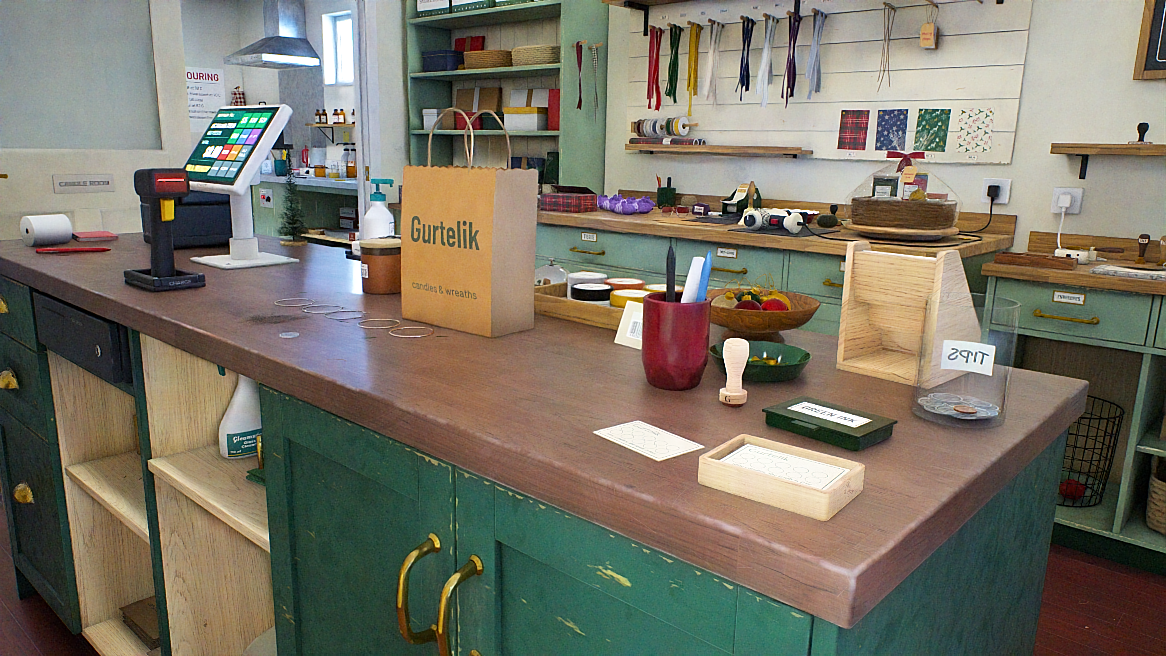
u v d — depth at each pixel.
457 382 0.888
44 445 1.742
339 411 0.888
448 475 0.783
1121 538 2.392
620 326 1.086
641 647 0.656
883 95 3.104
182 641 1.495
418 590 0.863
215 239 1.941
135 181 1.373
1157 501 2.395
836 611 0.516
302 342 1.049
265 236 2.187
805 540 0.545
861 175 3.228
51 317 1.563
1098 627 2.113
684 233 2.923
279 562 1.060
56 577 1.873
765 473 0.611
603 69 3.967
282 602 1.071
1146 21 2.533
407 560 0.791
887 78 3.084
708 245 2.905
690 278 0.889
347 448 0.902
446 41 4.679
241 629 1.578
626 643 0.667
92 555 1.813
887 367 0.950
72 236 2.028
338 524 0.957
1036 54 2.763
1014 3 2.766
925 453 0.708
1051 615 2.163
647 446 0.707
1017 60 2.785
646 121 3.769
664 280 3.058
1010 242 2.863
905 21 3.010
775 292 1.121
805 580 0.527
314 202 6.276
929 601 0.660
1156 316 2.254
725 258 2.866
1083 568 2.414
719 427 0.763
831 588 0.515
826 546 0.537
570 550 0.684
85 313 1.433
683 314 0.846
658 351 0.861
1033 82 2.782
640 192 3.944
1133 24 2.573
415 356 0.992
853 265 0.948
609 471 0.653
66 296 1.466
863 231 2.642
